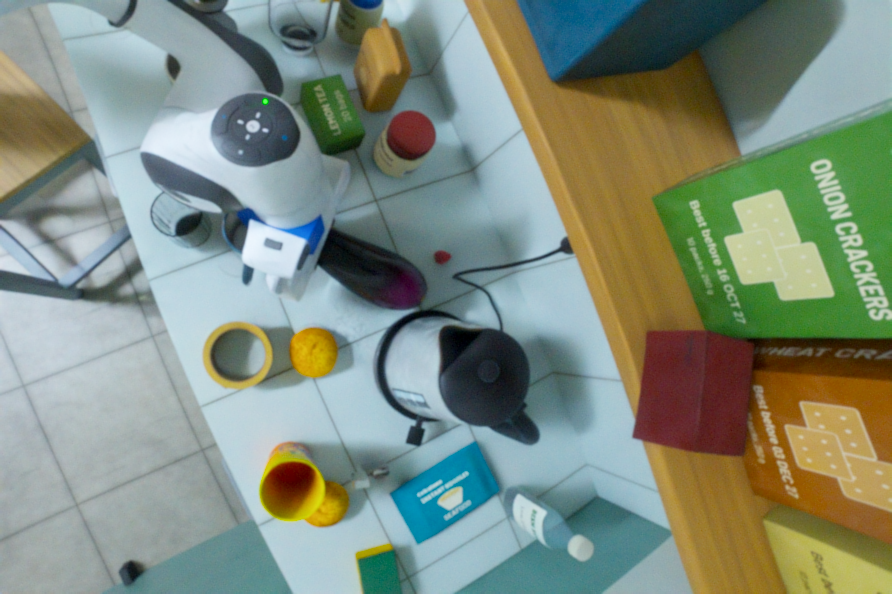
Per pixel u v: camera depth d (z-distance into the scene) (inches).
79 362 47.23
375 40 23.72
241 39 15.10
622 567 23.56
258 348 24.63
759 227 9.53
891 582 9.87
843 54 10.80
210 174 14.21
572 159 11.26
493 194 29.09
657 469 11.66
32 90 27.31
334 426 25.54
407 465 26.69
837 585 11.01
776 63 12.13
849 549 10.55
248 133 12.97
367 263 23.79
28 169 26.78
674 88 13.08
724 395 9.56
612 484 28.76
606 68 11.29
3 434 43.95
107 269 49.33
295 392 25.04
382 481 26.08
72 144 27.83
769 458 11.42
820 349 10.41
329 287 26.35
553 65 10.94
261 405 24.33
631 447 25.43
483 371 18.67
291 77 26.88
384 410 26.62
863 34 10.38
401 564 25.83
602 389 26.15
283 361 25.01
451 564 26.86
